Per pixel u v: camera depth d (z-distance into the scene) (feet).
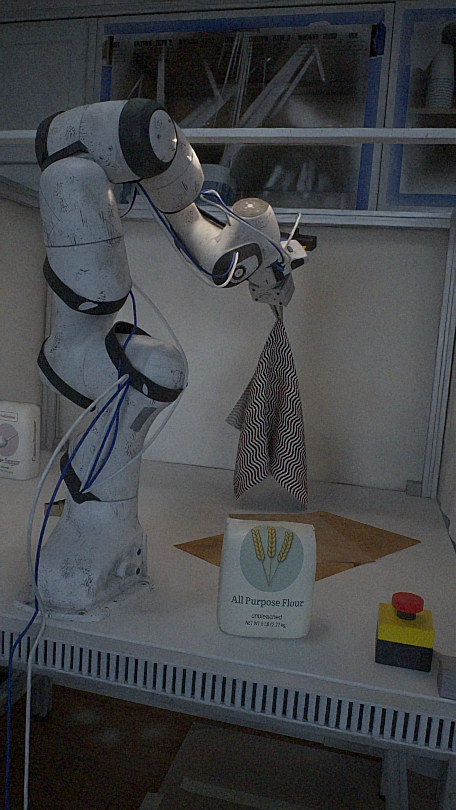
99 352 2.928
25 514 4.212
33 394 6.221
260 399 4.691
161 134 2.720
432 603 3.221
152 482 5.381
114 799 5.645
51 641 2.594
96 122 2.729
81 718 6.804
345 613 3.028
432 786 6.102
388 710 2.281
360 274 5.665
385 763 5.513
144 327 6.221
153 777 5.973
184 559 3.599
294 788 5.952
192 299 6.068
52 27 6.592
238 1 6.102
